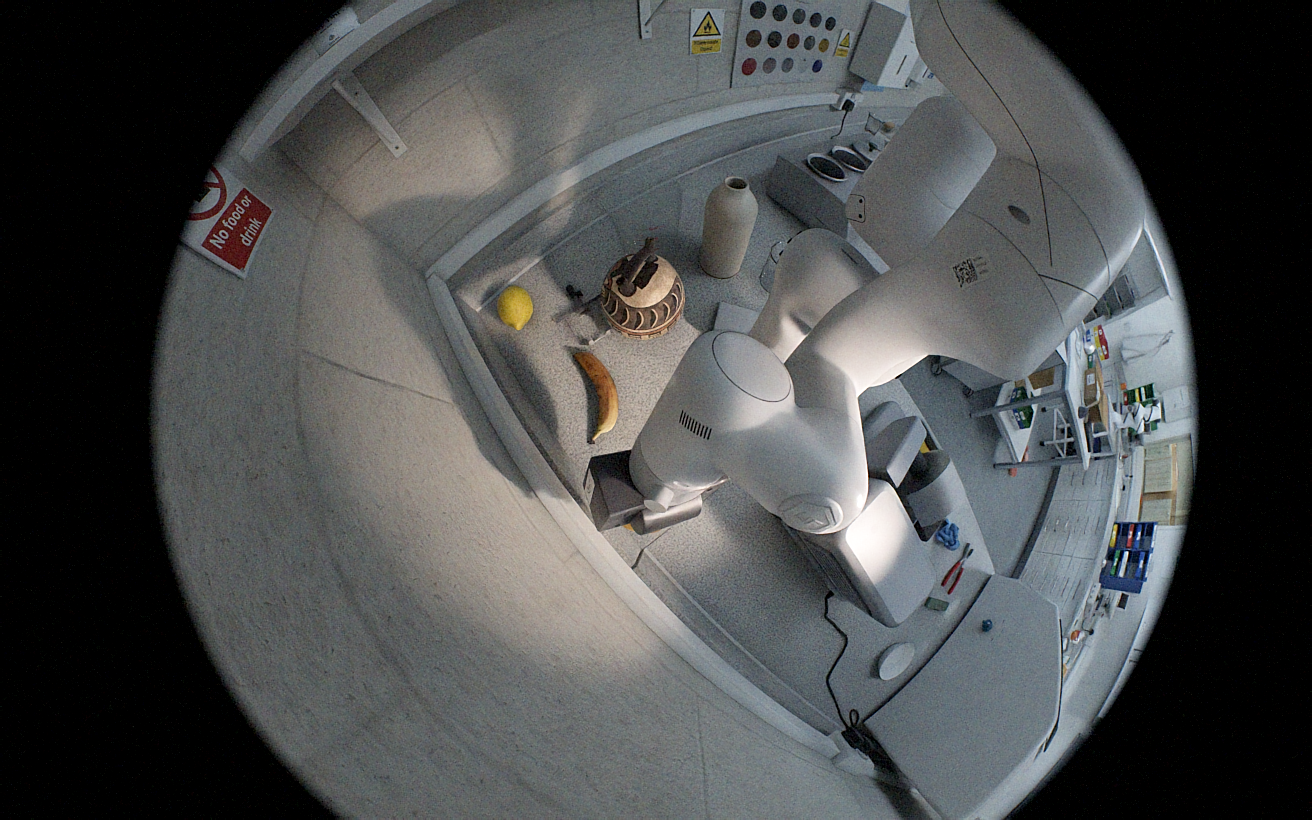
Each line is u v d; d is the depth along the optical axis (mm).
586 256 591
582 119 357
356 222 209
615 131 423
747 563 493
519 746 75
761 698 301
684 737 168
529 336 563
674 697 220
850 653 450
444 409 267
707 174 634
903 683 418
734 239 452
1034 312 52
